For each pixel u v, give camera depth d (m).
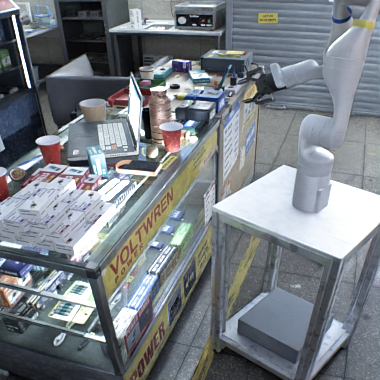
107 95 3.104
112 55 4.561
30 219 1.108
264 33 3.934
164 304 1.693
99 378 1.466
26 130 3.233
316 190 1.267
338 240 1.197
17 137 3.154
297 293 2.131
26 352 1.511
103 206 1.271
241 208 1.343
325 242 1.191
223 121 2.040
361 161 3.306
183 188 1.657
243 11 3.873
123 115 1.953
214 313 1.671
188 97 1.957
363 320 1.967
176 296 1.826
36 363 1.545
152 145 1.590
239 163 2.585
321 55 3.908
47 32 5.073
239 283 2.200
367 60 3.815
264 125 3.927
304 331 1.639
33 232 1.113
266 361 1.644
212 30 4.066
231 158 2.352
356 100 4.050
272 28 3.895
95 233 1.209
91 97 3.134
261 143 3.604
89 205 1.218
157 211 1.445
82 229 1.176
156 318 1.632
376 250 1.459
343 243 1.185
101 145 1.602
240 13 3.893
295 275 2.242
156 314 1.635
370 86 3.940
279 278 2.226
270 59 4.058
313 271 2.265
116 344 1.309
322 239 1.203
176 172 1.525
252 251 2.417
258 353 1.666
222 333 1.756
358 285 1.587
